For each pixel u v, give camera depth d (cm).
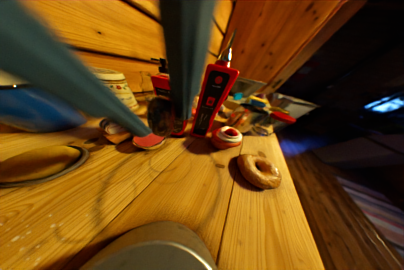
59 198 9.6
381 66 146.5
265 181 13.6
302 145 164.9
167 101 6.0
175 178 13.5
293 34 48.1
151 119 6.7
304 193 87.2
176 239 6.7
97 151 14.5
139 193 11.3
